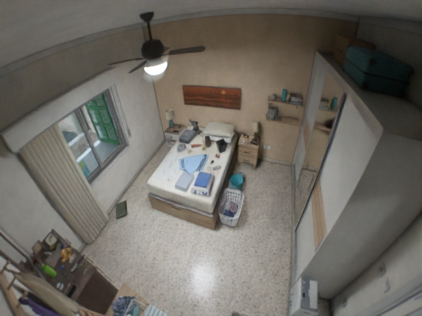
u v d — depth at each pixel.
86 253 2.683
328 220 1.468
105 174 3.116
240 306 2.059
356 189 1.009
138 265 2.540
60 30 0.755
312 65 2.608
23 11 0.262
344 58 1.553
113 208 3.384
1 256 0.932
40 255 1.715
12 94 1.487
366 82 1.166
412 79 1.026
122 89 3.199
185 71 3.597
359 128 1.104
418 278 0.763
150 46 1.387
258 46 2.805
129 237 2.900
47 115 1.836
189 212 2.873
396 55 1.224
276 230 2.780
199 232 2.900
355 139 1.154
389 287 1.015
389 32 1.310
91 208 2.734
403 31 1.100
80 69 2.295
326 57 2.123
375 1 0.577
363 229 1.147
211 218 2.708
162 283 2.340
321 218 1.656
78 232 2.563
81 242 2.709
